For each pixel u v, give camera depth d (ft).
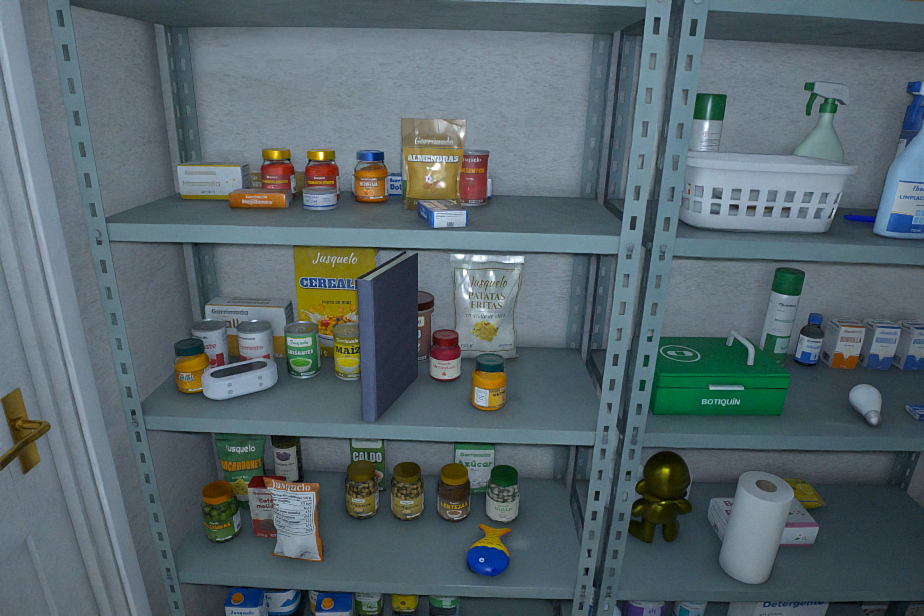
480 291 4.343
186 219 3.313
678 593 4.074
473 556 4.210
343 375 4.170
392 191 4.184
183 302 4.663
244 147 4.343
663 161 3.023
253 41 4.077
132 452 3.970
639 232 3.145
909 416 3.841
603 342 4.852
